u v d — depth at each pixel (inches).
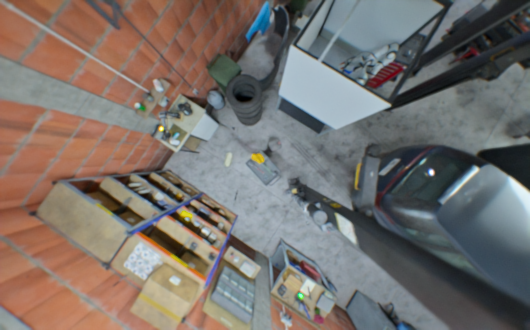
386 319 101.19
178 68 81.08
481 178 66.91
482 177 66.96
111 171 81.90
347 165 125.12
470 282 21.23
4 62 36.03
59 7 38.63
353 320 108.52
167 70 76.00
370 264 120.86
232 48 112.79
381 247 34.14
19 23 35.21
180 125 91.93
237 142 126.35
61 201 55.42
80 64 47.87
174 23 65.73
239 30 107.56
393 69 98.70
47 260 46.94
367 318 101.98
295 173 124.86
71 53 44.88
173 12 62.82
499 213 64.18
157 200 87.22
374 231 37.42
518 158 104.45
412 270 27.17
